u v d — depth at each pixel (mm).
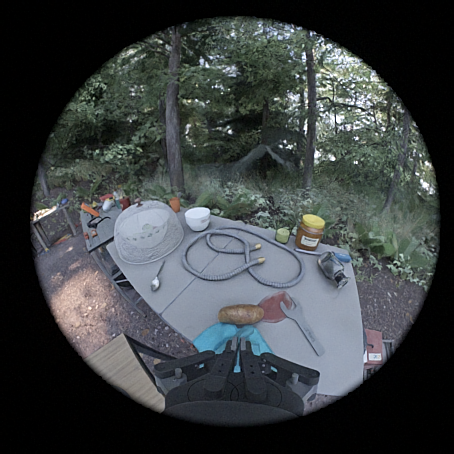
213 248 498
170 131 2364
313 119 1733
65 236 1666
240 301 320
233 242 550
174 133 2421
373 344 360
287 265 432
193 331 239
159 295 314
